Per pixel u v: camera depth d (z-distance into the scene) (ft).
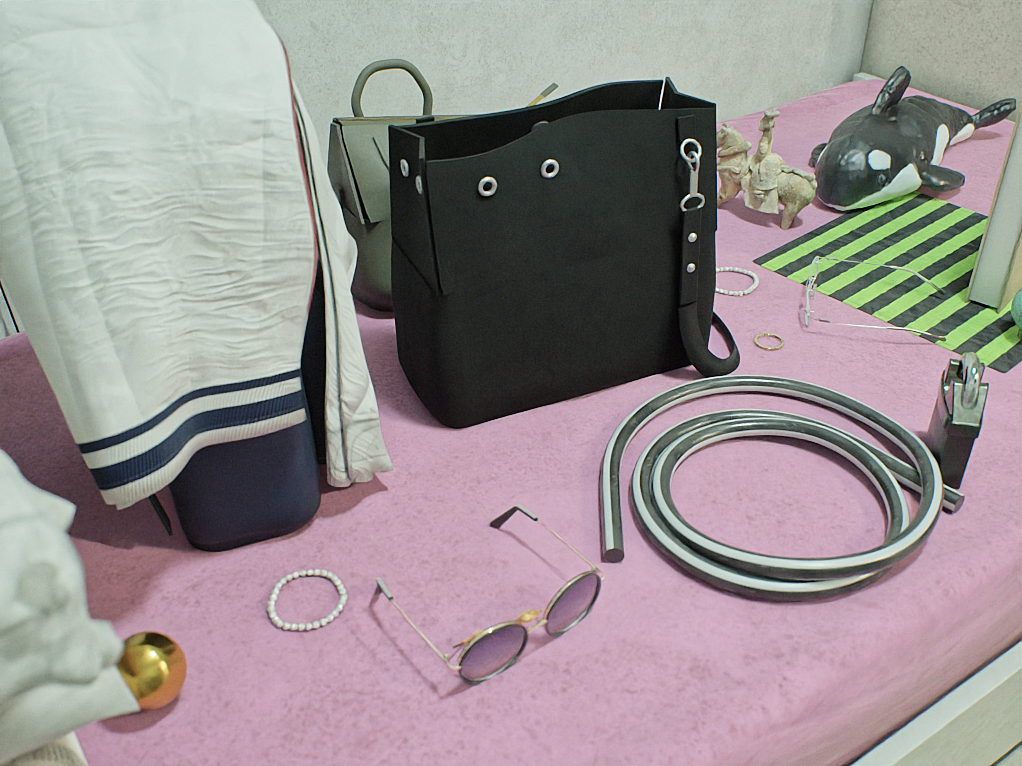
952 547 2.764
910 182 4.489
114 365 2.241
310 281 2.447
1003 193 3.571
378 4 4.235
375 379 3.505
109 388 2.252
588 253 3.101
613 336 3.292
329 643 2.555
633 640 2.545
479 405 3.225
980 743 2.961
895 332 3.685
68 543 1.403
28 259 2.204
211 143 2.209
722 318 3.787
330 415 2.734
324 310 2.651
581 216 3.043
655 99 3.362
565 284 3.116
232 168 2.238
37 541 1.379
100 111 2.128
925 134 4.593
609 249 3.126
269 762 2.279
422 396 3.295
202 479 2.642
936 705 2.721
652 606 2.635
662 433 3.137
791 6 5.596
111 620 2.631
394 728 2.346
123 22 2.174
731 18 5.388
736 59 5.555
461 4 4.452
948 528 2.846
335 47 4.220
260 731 2.346
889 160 4.411
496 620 2.607
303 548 2.835
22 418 3.357
